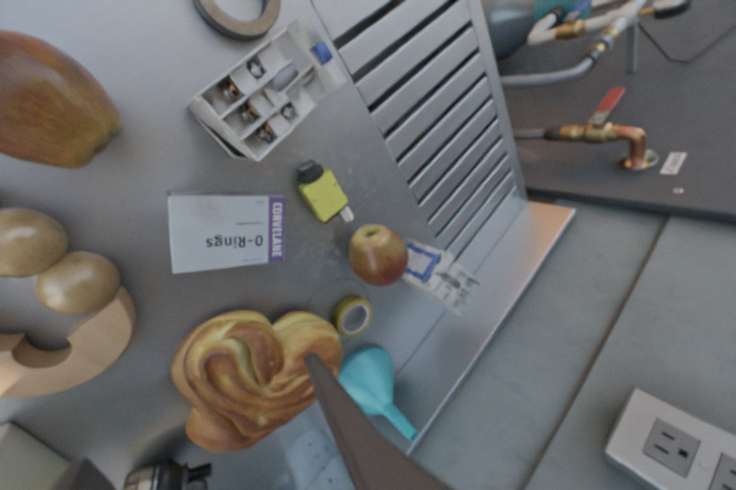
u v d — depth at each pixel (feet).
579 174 1.676
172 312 0.765
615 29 1.698
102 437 0.735
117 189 0.637
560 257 1.479
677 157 1.433
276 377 0.838
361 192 1.026
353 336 1.121
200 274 0.784
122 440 0.765
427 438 1.212
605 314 1.222
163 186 0.685
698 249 1.190
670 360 1.005
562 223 1.534
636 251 1.331
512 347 1.303
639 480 0.811
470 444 1.134
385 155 1.047
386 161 1.056
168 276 0.740
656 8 1.645
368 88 0.944
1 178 0.530
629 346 1.085
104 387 0.712
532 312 1.364
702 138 1.441
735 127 1.391
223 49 0.686
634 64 2.036
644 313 1.132
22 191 0.550
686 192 1.298
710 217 1.217
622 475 0.879
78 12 0.534
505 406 1.167
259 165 0.803
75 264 0.549
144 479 0.752
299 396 0.880
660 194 1.354
